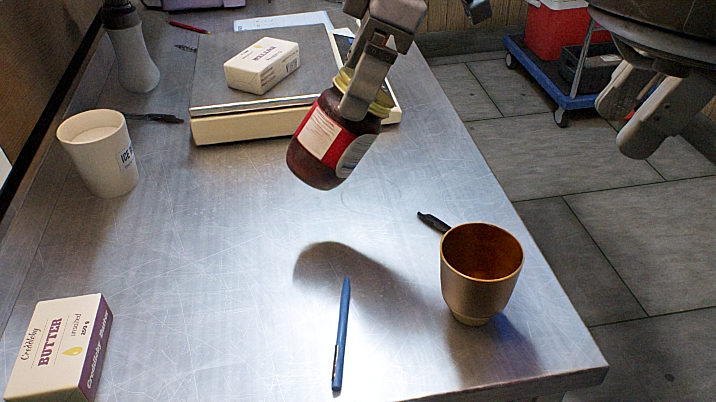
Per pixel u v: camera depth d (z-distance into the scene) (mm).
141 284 614
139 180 764
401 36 512
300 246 653
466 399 509
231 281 613
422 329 555
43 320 528
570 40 2578
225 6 1251
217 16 1234
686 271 1790
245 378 517
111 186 723
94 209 718
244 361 532
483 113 2594
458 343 541
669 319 1645
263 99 791
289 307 582
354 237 663
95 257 649
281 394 503
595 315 1664
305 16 1215
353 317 569
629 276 1781
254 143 828
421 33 2972
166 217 701
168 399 503
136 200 730
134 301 595
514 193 2126
